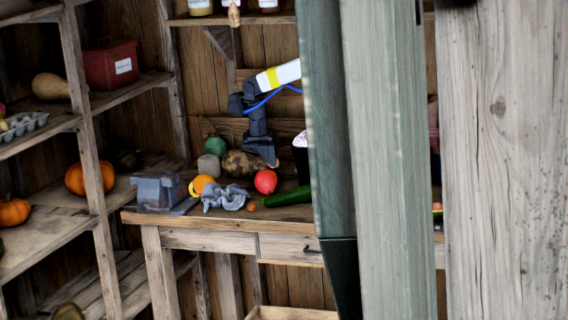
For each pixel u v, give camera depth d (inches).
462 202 40.01
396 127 13.24
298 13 13.81
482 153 38.99
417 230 18.29
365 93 13.16
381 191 13.57
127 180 125.92
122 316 119.29
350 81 13.13
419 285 18.07
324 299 136.90
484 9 37.09
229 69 127.91
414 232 16.59
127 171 129.80
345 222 14.73
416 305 16.04
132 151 128.47
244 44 128.62
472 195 39.74
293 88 113.36
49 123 107.62
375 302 14.14
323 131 14.31
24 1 101.72
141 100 137.84
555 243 39.02
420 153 23.12
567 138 37.46
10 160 123.13
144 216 113.73
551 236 38.99
